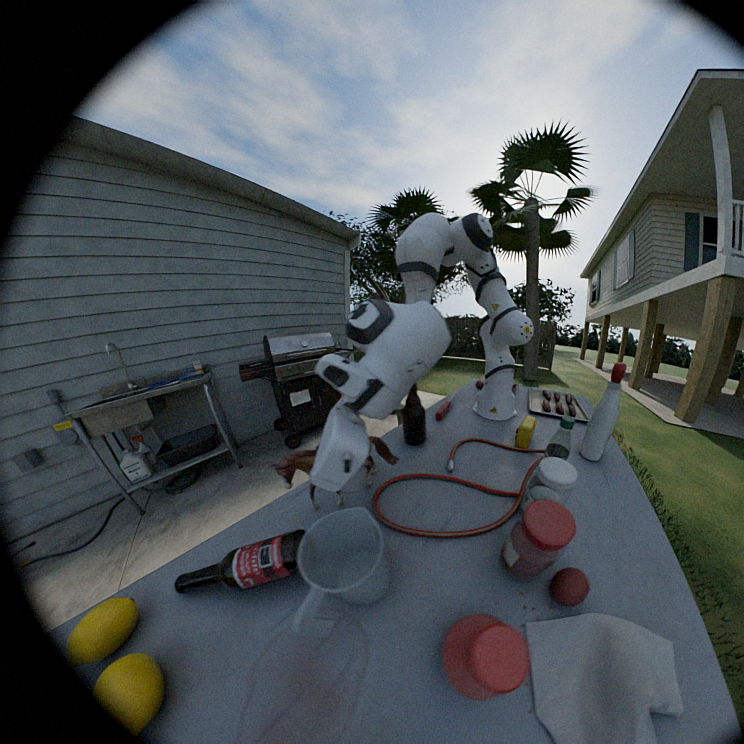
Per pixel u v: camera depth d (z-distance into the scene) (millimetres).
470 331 6843
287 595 123
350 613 124
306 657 70
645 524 189
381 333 232
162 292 558
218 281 920
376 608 136
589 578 145
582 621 99
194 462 731
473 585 168
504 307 495
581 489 307
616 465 354
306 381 1527
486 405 654
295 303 1669
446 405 694
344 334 2385
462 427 595
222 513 654
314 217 1370
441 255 335
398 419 1745
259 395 1513
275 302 1467
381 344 225
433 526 262
